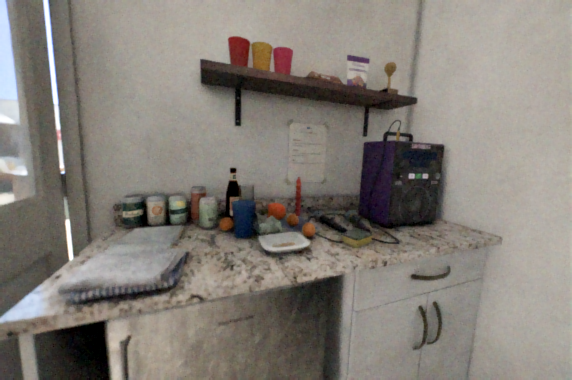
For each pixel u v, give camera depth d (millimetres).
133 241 708
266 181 1117
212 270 574
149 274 472
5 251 574
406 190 973
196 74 940
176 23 890
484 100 1022
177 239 757
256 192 1106
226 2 944
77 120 811
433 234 918
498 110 974
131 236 746
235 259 637
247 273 567
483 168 1029
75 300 429
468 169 1088
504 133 956
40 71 719
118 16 823
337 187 1276
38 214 697
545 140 841
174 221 891
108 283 443
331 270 623
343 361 802
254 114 1050
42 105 725
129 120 878
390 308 791
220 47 959
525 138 894
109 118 854
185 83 930
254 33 1001
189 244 724
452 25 1149
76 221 850
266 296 616
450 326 943
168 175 954
